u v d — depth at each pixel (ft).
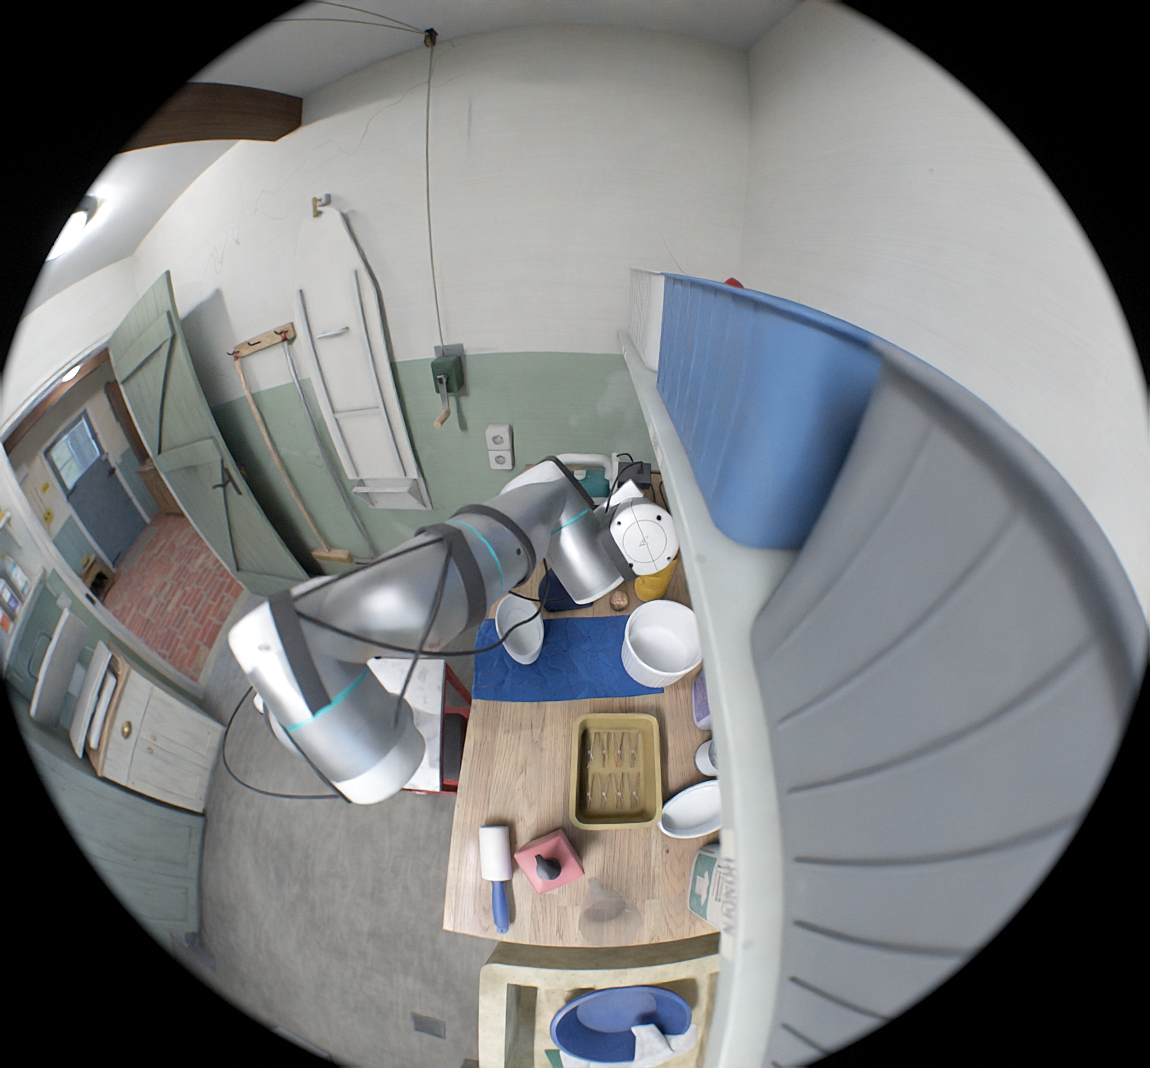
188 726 2.335
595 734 1.847
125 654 1.803
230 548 4.276
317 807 2.906
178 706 2.259
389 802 3.283
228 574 5.862
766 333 0.525
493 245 2.285
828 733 0.327
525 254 2.357
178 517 7.386
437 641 0.860
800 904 0.200
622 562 1.457
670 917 0.957
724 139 1.356
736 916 0.249
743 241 2.049
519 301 2.684
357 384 3.058
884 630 0.269
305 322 2.415
